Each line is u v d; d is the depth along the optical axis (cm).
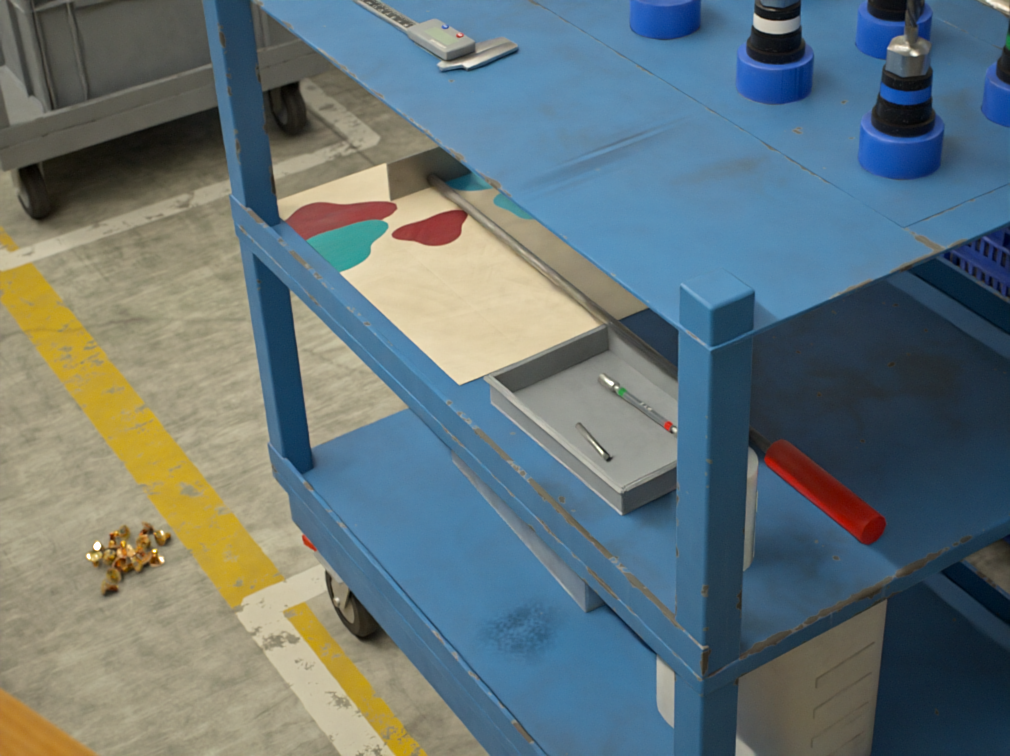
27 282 279.5
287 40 306.2
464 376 162.0
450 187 186.6
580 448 152.7
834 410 156.0
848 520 141.5
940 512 144.6
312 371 257.2
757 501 146.6
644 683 174.9
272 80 300.1
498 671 177.0
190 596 220.1
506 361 163.6
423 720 202.0
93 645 213.9
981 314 166.6
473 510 196.9
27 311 272.8
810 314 168.0
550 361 160.3
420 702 204.3
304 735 200.9
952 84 141.5
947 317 166.7
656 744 168.5
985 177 129.7
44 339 266.5
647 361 159.1
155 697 206.6
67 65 282.1
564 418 156.1
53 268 282.5
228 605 218.5
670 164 133.1
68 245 287.9
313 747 199.4
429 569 189.4
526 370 159.1
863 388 158.4
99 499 235.9
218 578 222.5
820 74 143.8
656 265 122.0
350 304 167.1
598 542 138.8
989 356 161.5
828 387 158.7
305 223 184.7
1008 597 178.2
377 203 187.4
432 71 147.0
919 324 166.0
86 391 255.5
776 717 153.5
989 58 144.8
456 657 174.5
